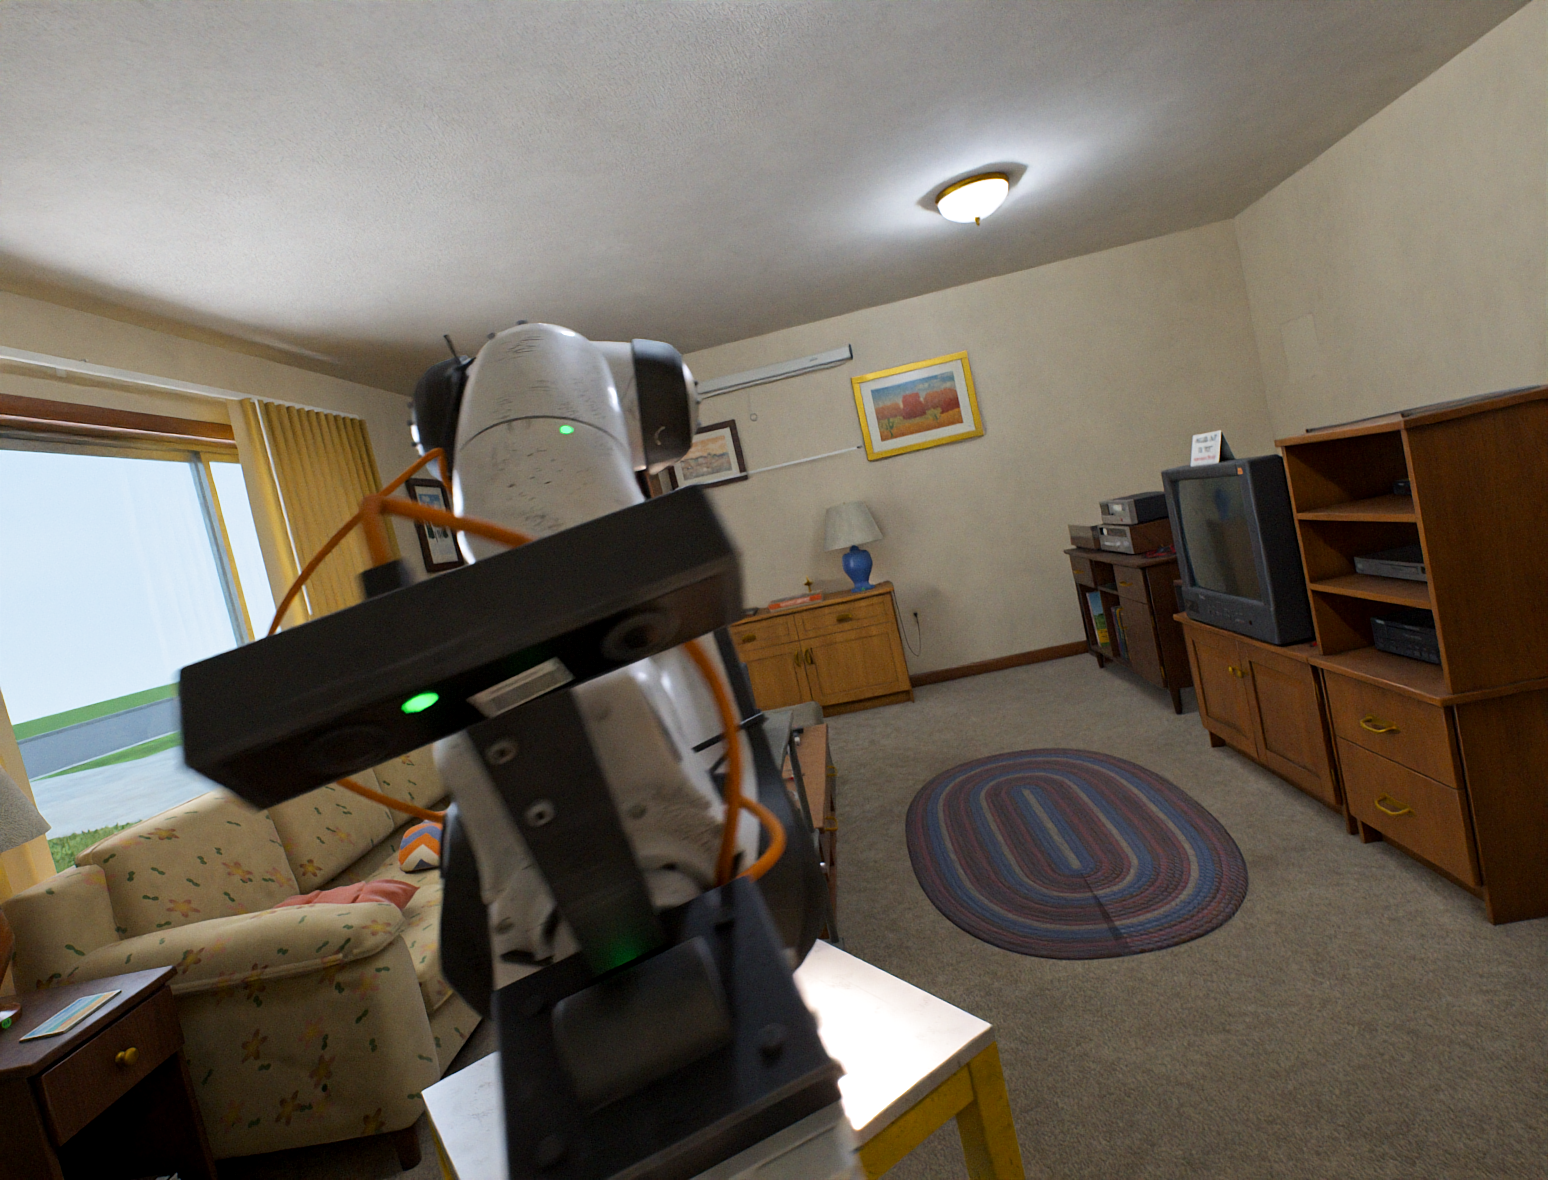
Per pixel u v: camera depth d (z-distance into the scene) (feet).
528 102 6.973
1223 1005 5.991
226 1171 6.656
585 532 0.641
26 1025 5.437
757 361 17.515
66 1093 5.033
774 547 17.793
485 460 1.546
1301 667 7.992
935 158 10.112
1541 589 5.926
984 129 9.585
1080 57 8.363
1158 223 15.595
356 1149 6.561
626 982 0.719
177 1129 5.930
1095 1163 4.910
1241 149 12.369
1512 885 6.149
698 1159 0.645
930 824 10.309
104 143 6.258
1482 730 6.082
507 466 1.523
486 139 7.403
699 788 0.912
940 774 12.004
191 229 7.818
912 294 16.846
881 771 12.782
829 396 17.444
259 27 5.425
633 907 0.765
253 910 7.665
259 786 0.595
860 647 16.463
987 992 6.753
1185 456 16.925
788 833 1.328
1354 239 13.168
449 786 0.792
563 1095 0.690
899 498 17.485
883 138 9.220
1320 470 7.512
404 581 0.667
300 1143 6.108
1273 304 15.760
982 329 17.071
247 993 6.043
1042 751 12.014
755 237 11.464
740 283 13.450
